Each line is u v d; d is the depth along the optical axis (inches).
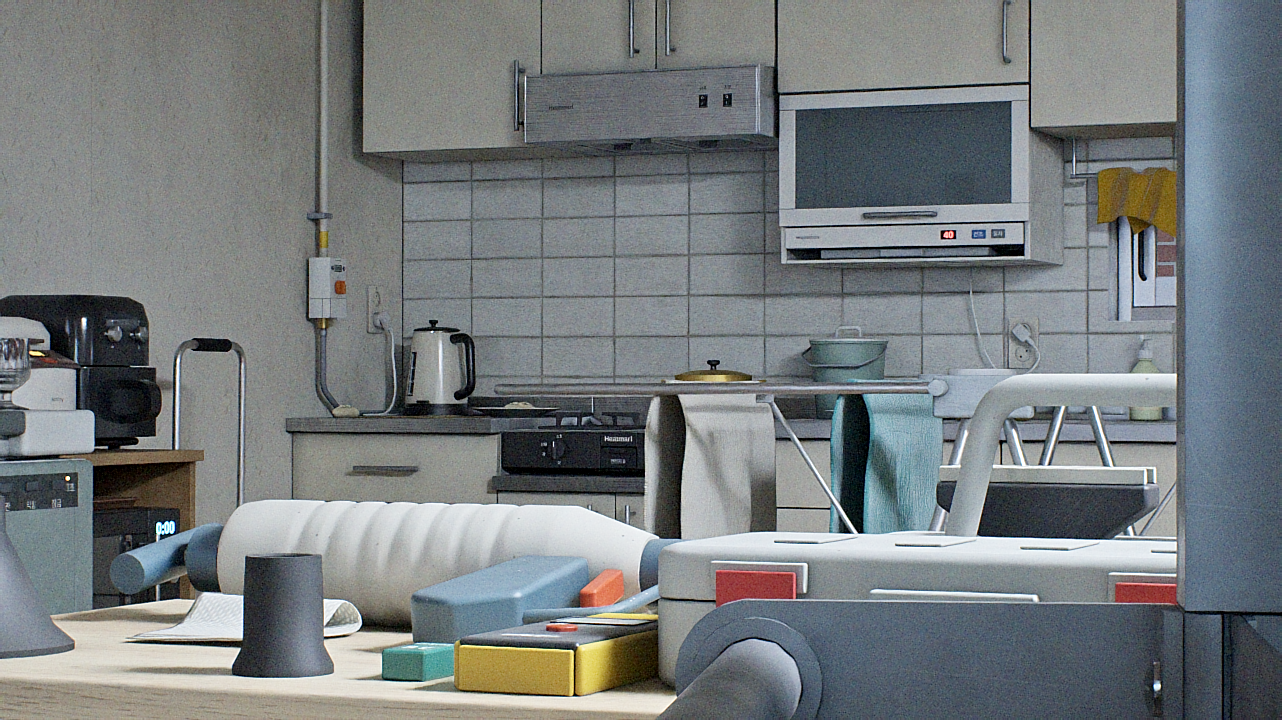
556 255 266.31
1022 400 58.87
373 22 260.35
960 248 237.57
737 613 21.44
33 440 173.55
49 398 191.17
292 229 253.43
